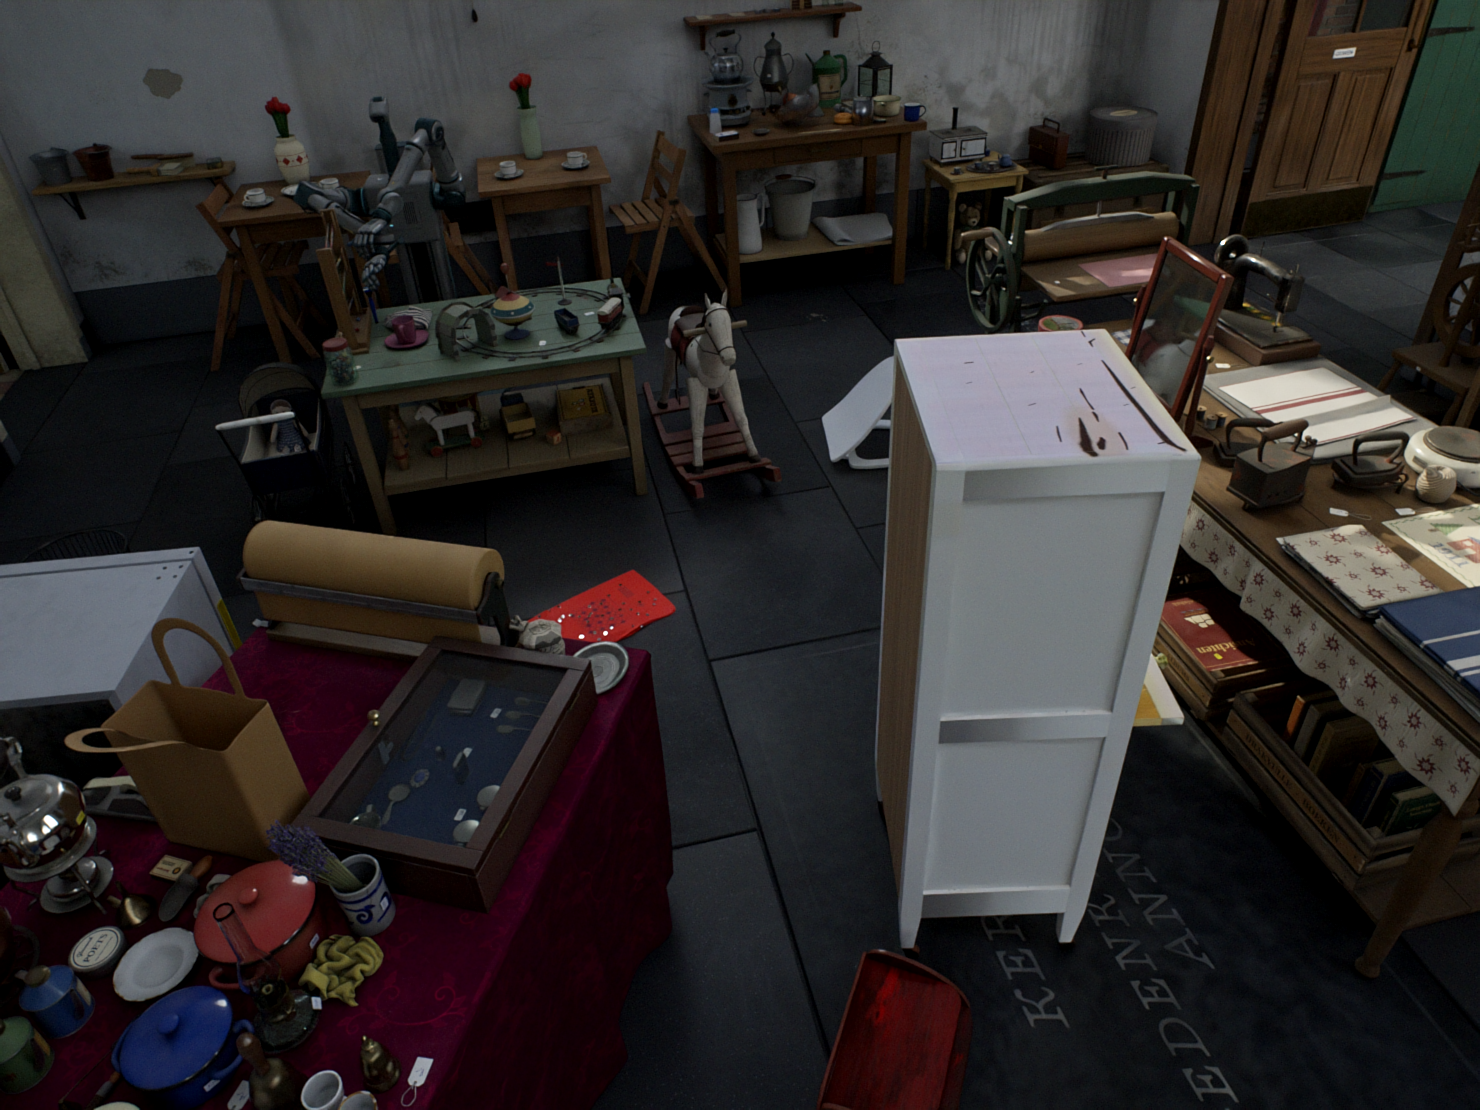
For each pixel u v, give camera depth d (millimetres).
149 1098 1288
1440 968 2174
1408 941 2228
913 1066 1864
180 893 1570
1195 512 2359
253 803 1522
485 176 4899
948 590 1622
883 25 5299
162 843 1660
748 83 4922
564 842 1648
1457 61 5574
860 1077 1853
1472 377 3713
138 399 4763
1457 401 3703
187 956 1466
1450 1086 1976
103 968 1455
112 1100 1320
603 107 5210
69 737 1384
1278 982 2165
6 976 1433
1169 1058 2046
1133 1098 1986
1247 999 2138
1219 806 2549
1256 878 2375
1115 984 2179
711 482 3919
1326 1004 2121
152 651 1968
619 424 3885
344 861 1485
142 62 4647
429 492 3959
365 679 1962
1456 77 5628
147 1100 1318
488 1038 1454
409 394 3436
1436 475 2230
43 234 4914
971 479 1500
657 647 3146
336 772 1621
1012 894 2095
